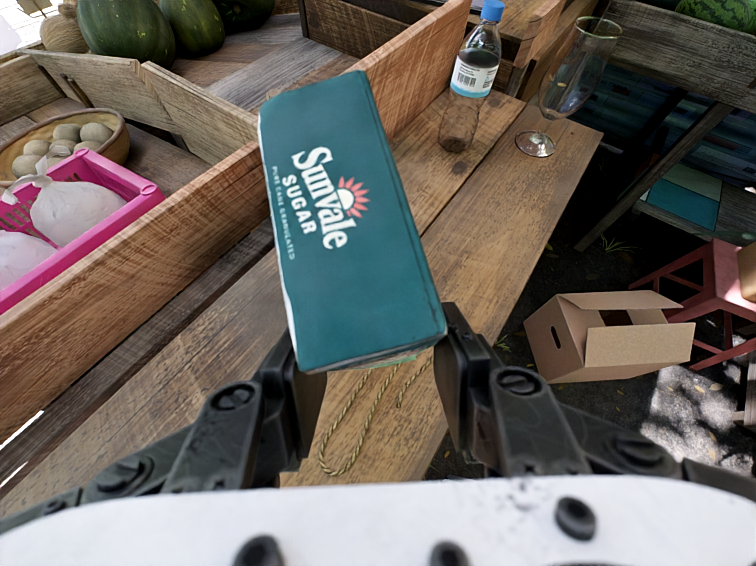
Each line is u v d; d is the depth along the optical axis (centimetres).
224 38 94.3
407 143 55.7
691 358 142.0
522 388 6.6
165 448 6.2
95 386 47.5
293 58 79.3
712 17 87.7
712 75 94.0
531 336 140.7
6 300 42.8
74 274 39.8
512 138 57.5
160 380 34.1
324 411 33.2
